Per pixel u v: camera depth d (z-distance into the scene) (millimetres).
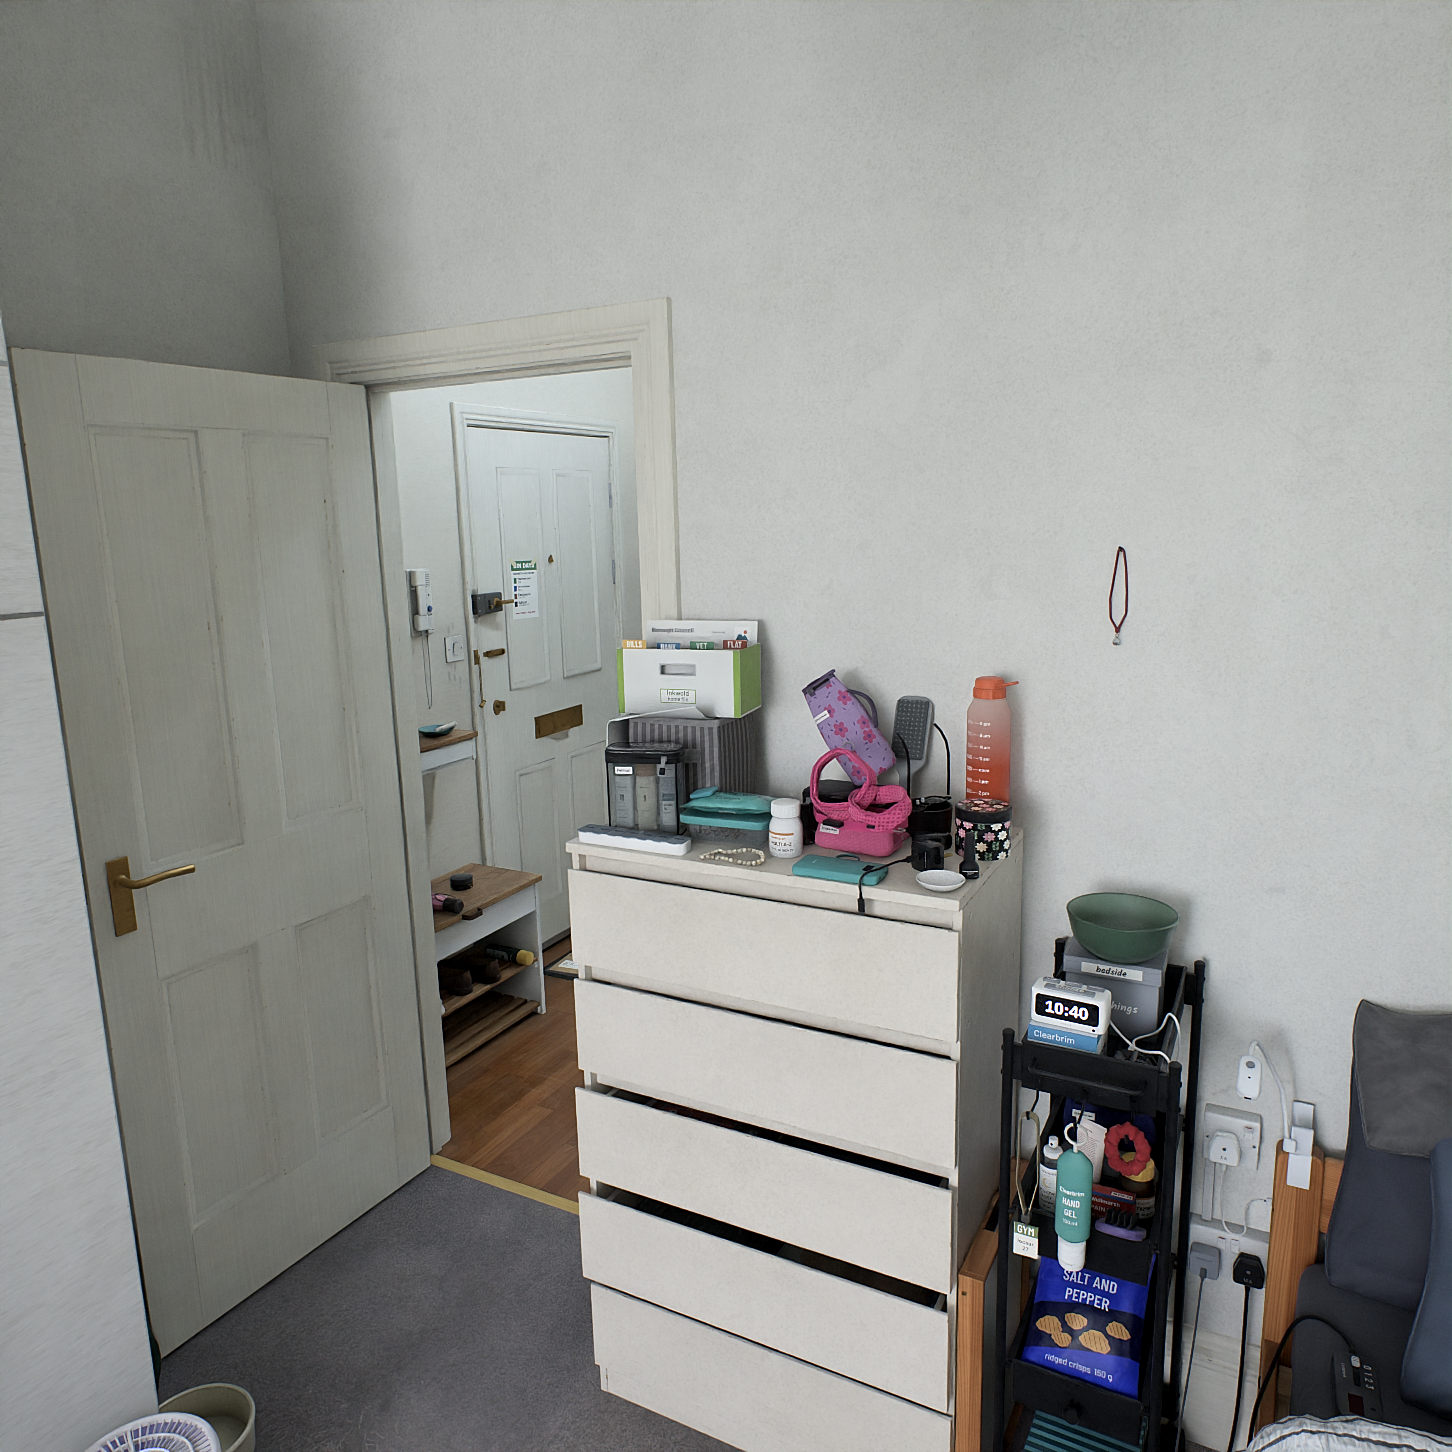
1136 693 1792
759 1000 1748
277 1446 1997
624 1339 2029
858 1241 1723
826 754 1792
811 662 2063
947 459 1871
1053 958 1940
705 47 1947
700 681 1964
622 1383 2078
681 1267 1900
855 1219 1718
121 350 2209
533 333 2207
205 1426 1680
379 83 2303
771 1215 1796
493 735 3865
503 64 2151
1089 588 1797
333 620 2456
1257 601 1682
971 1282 1675
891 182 1833
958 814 1740
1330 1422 1307
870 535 1962
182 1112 2213
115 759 2028
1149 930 1615
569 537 4184
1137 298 1686
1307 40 1526
